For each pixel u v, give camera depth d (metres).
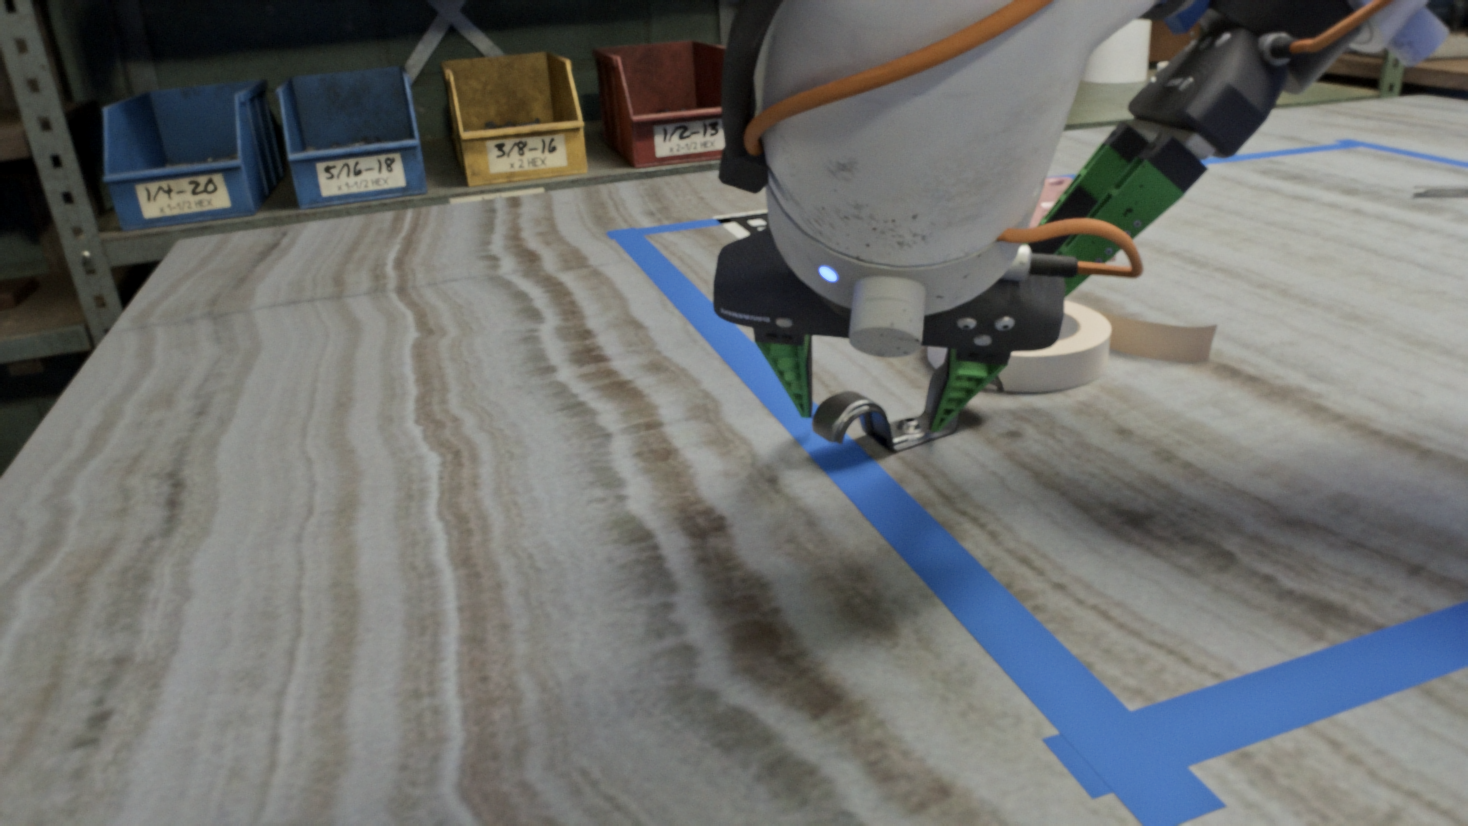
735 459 0.447
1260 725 0.278
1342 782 0.257
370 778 0.279
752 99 0.256
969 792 0.263
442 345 0.604
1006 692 0.298
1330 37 0.306
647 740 0.288
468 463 0.457
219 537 0.407
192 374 0.582
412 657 0.329
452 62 1.292
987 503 0.400
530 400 0.519
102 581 0.380
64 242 1.008
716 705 0.300
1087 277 0.378
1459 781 0.254
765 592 0.352
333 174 1.077
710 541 0.385
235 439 0.495
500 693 0.310
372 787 0.276
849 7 0.167
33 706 0.313
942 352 0.518
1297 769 0.262
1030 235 0.242
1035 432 0.455
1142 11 0.199
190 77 1.385
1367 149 1.004
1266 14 0.353
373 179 1.093
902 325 0.245
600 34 1.535
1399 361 0.506
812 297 0.318
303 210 1.080
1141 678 0.300
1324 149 1.011
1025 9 0.158
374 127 1.285
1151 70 1.831
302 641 0.339
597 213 0.900
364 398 0.534
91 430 0.515
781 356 0.381
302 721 0.302
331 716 0.304
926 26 0.166
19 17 0.919
